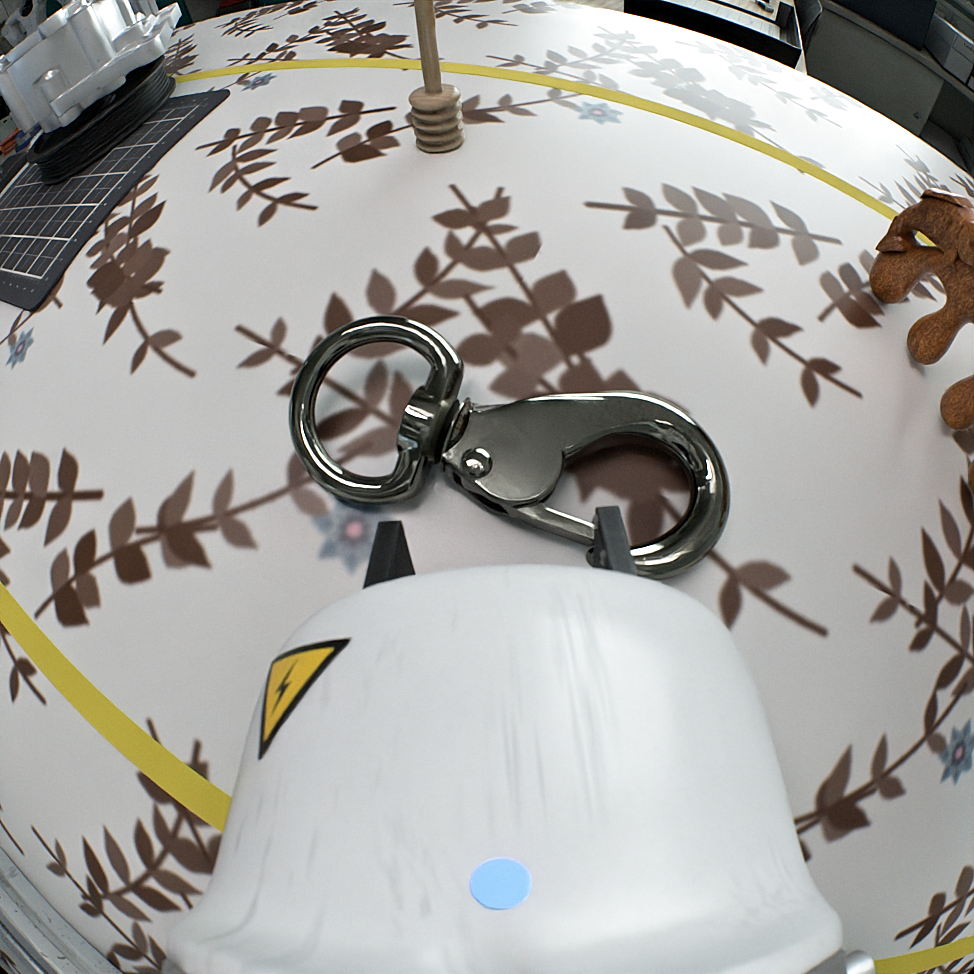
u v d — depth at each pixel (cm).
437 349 12.9
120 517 13.9
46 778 10.9
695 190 17.3
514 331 15.2
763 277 15.8
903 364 14.6
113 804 10.8
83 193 20.5
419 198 17.5
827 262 16.1
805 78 22.2
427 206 17.3
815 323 15.1
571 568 6.7
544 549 13.1
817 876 9.4
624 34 23.1
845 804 10.1
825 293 15.6
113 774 11.2
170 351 15.8
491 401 14.5
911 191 18.3
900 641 11.6
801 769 10.7
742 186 17.5
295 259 16.8
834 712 11.1
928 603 11.8
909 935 7.5
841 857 9.5
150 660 12.4
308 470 13.2
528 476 12.2
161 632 12.7
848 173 18.3
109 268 17.9
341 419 14.5
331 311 15.9
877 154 19.3
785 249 16.3
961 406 12.2
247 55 25.1
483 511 13.5
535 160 18.0
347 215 17.4
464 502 13.6
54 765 11.1
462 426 12.4
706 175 17.7
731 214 16.9
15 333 17.4
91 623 12.8
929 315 12.9
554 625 5.7
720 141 18.7
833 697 11.3
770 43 43.3
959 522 12.5
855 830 9.8
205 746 11.6
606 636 5.6
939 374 14.4
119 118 20.8
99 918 9.1
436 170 18.0
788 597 12.3
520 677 5.1
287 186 18.4
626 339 15.0
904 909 8.1
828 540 12.7
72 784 10.9
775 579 12.5
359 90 21.0
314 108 20.7
